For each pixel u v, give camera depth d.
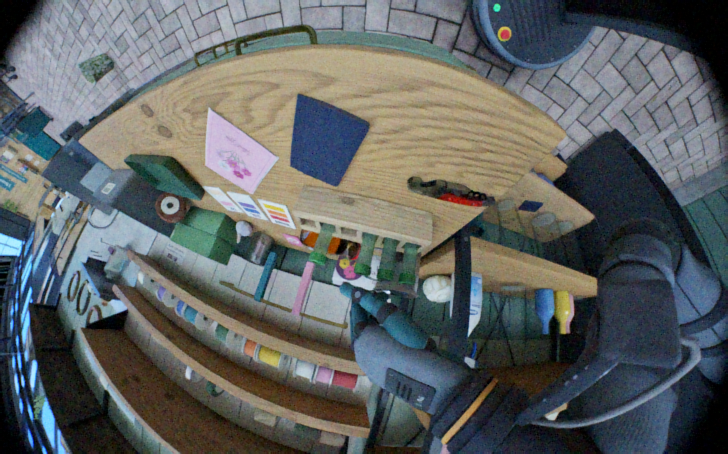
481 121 0.095
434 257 0.396
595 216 0.407
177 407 0.263
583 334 0.357
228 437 0.267
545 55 0.200
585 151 0.434
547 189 0.416
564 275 0.267
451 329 0.239
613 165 0.285
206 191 0.330
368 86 0.099
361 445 0.357
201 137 0.167
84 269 0.330
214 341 0.459
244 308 0.523
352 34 0.293
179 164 0.232
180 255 0.579
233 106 0.124
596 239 0.396
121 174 0.271
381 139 0.142
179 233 0.418
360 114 0.123
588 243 0.440
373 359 0.113
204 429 0.248
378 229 0.211
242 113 0.133
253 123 0.145
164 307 0.477
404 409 0.419
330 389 0.433
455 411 0.059
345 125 0.129
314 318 0.450
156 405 0.215
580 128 0.389
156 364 0.367
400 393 0.095
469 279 0.257
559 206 0.446
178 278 0.519
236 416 0.351
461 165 0.141
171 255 0.575
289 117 0.136
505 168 0.122
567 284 0.310
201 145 0.182
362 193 0.227
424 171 0.164
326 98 0.114
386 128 0.130
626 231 0.056
